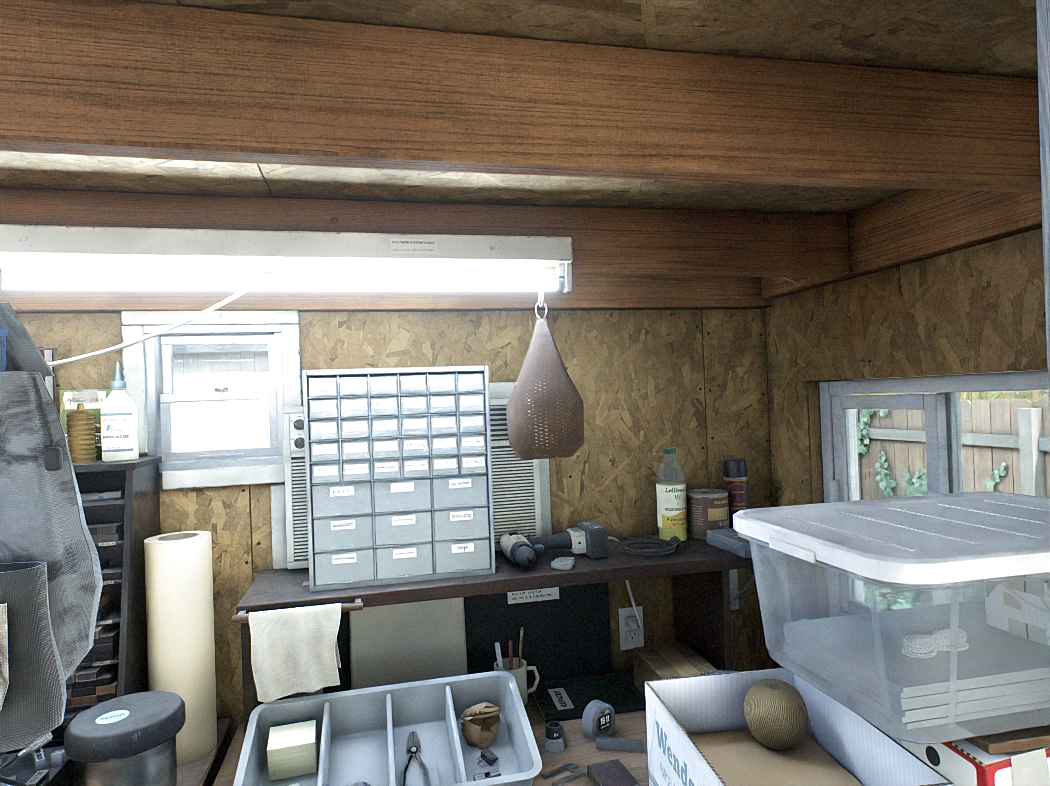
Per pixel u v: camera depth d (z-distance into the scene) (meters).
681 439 1.861
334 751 1.332
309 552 1.400
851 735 0.840
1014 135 0.875
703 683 0.949
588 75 0.746
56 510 0.626
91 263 1.179
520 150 0.727
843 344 1.611
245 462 1.606
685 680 0.946
